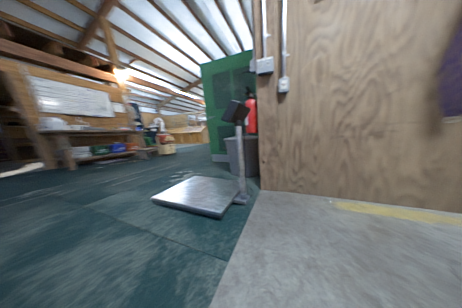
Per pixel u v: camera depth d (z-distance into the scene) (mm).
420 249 488
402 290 368
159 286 403
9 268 481
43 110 2050
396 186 742
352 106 731
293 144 894
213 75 1764
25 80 1915
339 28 677
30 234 653
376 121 708
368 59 664
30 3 2383
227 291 383
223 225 659
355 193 825
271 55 802
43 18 2669
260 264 457
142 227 670
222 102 1808
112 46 2867
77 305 366
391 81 652
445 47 568
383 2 603
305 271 429
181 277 426
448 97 552
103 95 2723
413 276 401
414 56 606
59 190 1212
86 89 2491
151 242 572
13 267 485
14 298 388
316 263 453
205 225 665
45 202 987
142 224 693
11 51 1831
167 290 392
